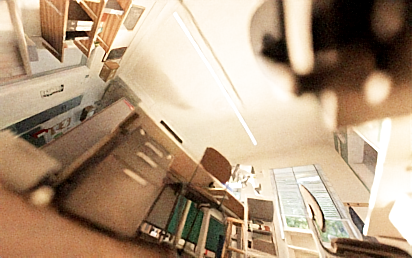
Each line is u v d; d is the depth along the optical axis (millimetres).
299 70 219
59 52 1407
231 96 3667
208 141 5343
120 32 1868
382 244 753
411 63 151
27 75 1227
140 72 4066
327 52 212
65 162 963
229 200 1644
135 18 2251
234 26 2554
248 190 4152
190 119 4803
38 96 2136
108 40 1943
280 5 291
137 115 958
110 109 1421
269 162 4472
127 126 1141
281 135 4013
